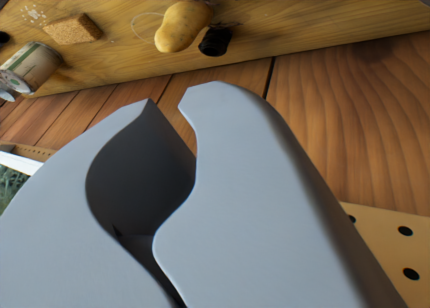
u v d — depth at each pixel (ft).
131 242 0.188
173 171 0.325
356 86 0.940
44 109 2.932
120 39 1.742
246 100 0.243
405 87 0.839
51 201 0.215
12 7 2.011
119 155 0.278
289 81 1.140
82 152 0.276
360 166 0.749
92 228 0.170
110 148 0.273
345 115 0.884
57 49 2.225
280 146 0.165
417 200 0.629
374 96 0.875
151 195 0.287
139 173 0.288
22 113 3.350
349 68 1.013
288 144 0.166
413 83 0.834
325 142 0.856
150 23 1.504
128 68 1.977
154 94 1.740
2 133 3.197
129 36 1.677
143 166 0.296
